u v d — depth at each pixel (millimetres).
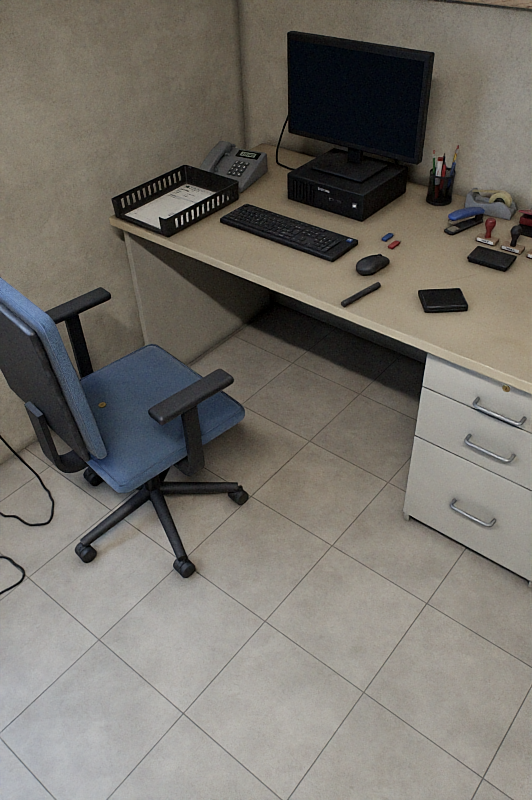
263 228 2069
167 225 2058
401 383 2666
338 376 2713
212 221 2161
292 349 2861
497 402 1641
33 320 1368
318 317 3013
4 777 1612
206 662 1814
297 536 2119
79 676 1796
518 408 1610
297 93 2178
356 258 1950
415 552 2058
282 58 2416
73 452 1877
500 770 1585
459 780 1572
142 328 2530
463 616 1890
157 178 2284
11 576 2044
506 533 1864
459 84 2062
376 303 1768
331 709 1707
